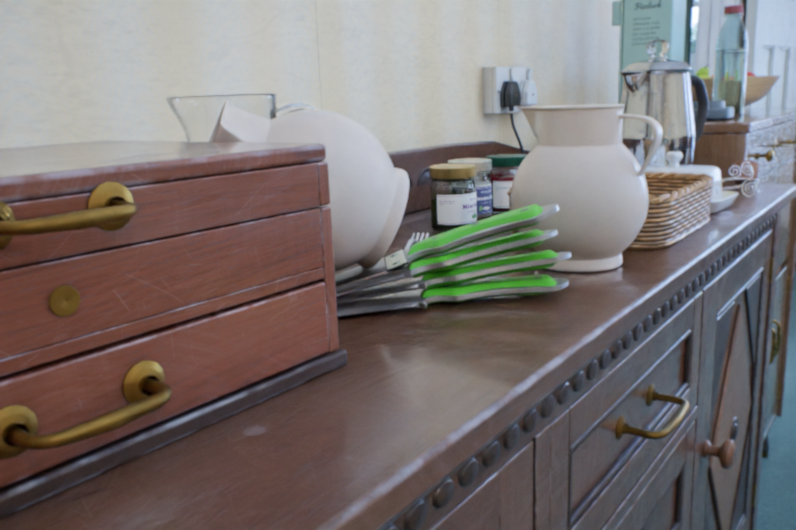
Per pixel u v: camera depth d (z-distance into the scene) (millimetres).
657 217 837
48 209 348
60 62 739
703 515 1087
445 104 1316
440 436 410
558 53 1673
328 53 1056
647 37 1529
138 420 396
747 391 1284
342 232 596
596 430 694
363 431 420
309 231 485
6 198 333
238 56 923
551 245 752
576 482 665
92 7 761
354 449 399
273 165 455
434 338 574
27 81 715
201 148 482
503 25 1457
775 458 2219
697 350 955
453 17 1309
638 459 790
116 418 347
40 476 358
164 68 838
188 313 417
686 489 983
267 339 463
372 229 614
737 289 1122
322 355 510
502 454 518
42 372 352
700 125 1341
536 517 579
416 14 1218
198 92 879
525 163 770
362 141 608
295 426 429
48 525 337
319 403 460
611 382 694
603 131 733
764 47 3005
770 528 1873
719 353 1079
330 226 500
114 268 378
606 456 725
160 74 835
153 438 403
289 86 1000
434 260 651
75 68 753
